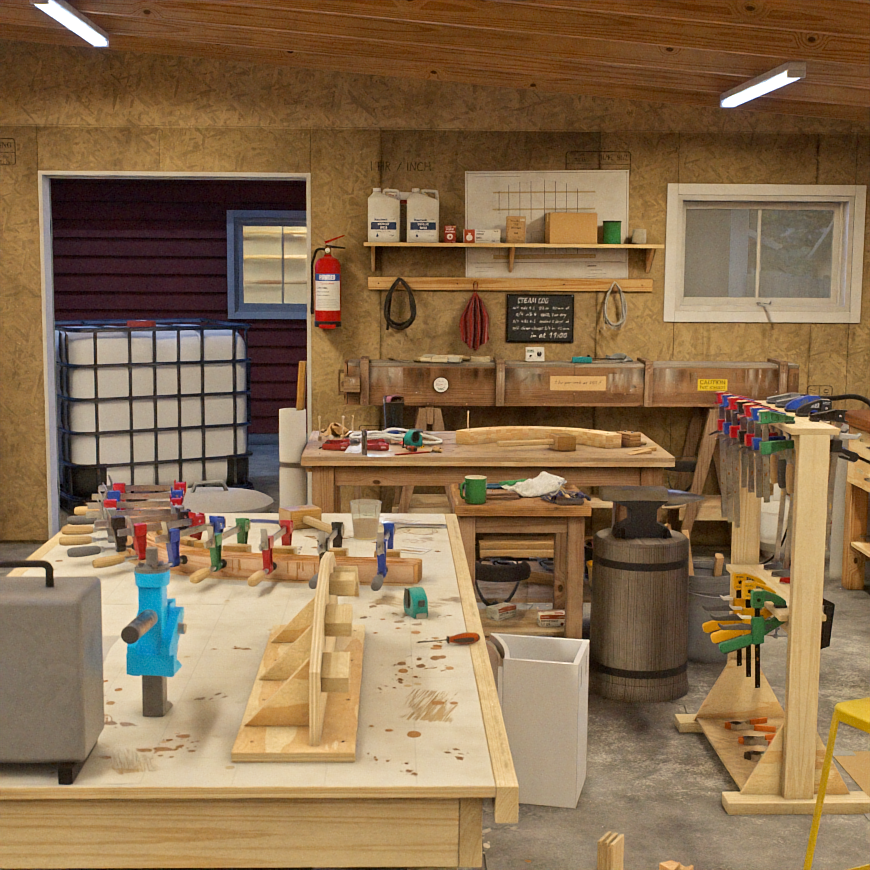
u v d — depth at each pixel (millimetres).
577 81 7358
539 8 5526
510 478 5623
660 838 4005
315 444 5878
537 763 4223
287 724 2514
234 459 9182
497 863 3833
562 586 5517
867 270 7852
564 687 4174
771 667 5671
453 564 3909
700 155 7741
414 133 7683
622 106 7695
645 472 5623
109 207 11775
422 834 2340
